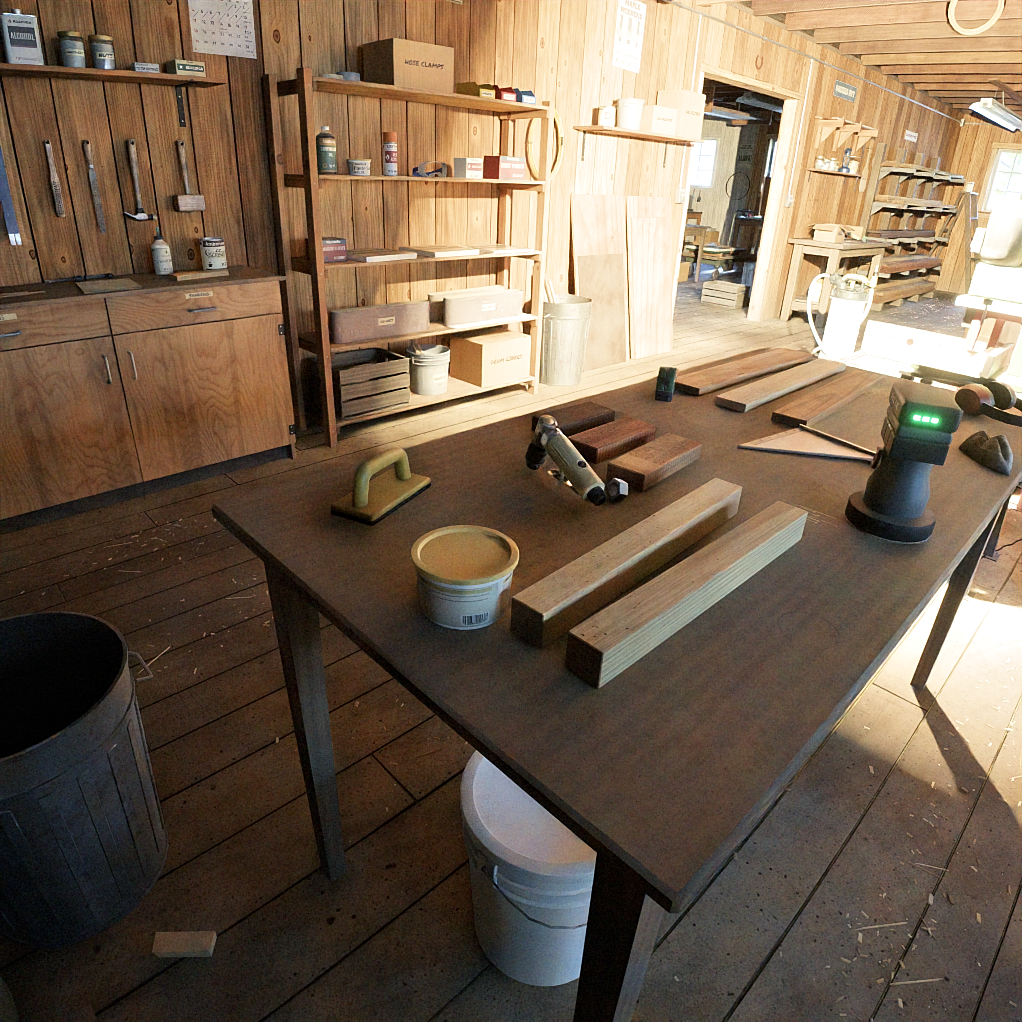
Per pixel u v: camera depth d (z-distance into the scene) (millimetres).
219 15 2635
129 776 1156
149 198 2714
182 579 2243
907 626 756
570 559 853
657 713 613
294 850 1365
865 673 674
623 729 593
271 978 1133
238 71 2769
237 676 1831
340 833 1269
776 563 864
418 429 3624
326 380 3180
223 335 2724
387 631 706
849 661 689
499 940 1113
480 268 4103
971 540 949
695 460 1165
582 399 1458
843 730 1736
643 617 671
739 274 10565
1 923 1109
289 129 3012
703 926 1253
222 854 1345
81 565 2288
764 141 11677
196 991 1102
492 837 1007
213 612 2088
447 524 923
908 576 847
